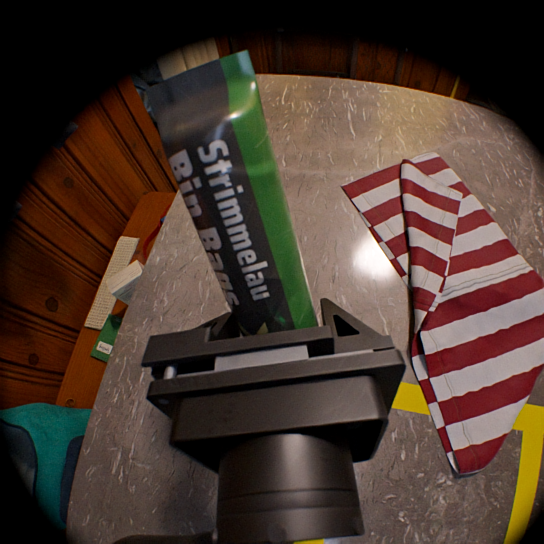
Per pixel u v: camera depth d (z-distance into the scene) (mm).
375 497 233
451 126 358
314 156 349
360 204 319
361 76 1135
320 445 95
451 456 236
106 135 667
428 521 223
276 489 83
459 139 349
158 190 967
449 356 262
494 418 236
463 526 219
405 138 352
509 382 244
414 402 254
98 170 683
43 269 596
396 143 350
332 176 337
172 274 310
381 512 229
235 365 112
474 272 272
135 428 263
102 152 676
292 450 91
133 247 788
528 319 254
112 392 275
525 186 321
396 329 276
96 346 704
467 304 267
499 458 234
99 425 265
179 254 317
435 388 254
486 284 264
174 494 243
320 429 99
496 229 285
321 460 92
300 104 385
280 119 376
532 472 226
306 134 363
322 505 82
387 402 125
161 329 291
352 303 286
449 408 248
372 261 299
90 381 686
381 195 322
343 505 86
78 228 675
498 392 245
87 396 675
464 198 308
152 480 248
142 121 782
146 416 266
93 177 675
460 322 269
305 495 82
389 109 372
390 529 224
